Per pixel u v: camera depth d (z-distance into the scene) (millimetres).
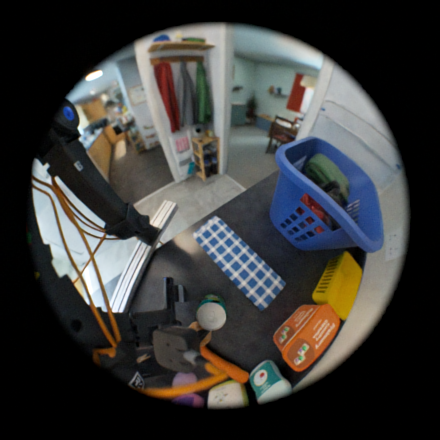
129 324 83
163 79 586
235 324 238
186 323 238
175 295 158
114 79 1301
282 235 377
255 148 2483
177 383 117
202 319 173
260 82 2354
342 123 341
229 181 1820
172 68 572
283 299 266
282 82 1900
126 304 232
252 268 313
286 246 355
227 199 1619
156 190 1741
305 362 97
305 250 331
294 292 274
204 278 309
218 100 973
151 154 2442
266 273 302
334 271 239
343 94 217
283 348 141
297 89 1729
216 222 392
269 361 156
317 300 228
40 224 322
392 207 174
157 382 107
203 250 354
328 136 470
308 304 246
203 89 840
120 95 1609
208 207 1546
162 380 116
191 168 1675
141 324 93
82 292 793
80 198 116
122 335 66
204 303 191
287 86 1902
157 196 1669
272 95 2459
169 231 1358
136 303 254
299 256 333
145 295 272
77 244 788
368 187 226
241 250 342
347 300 181
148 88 622
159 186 1789
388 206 202
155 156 2365
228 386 109
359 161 371
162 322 113
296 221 273
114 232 193
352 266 233
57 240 543
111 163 2459
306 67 1071
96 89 1222
